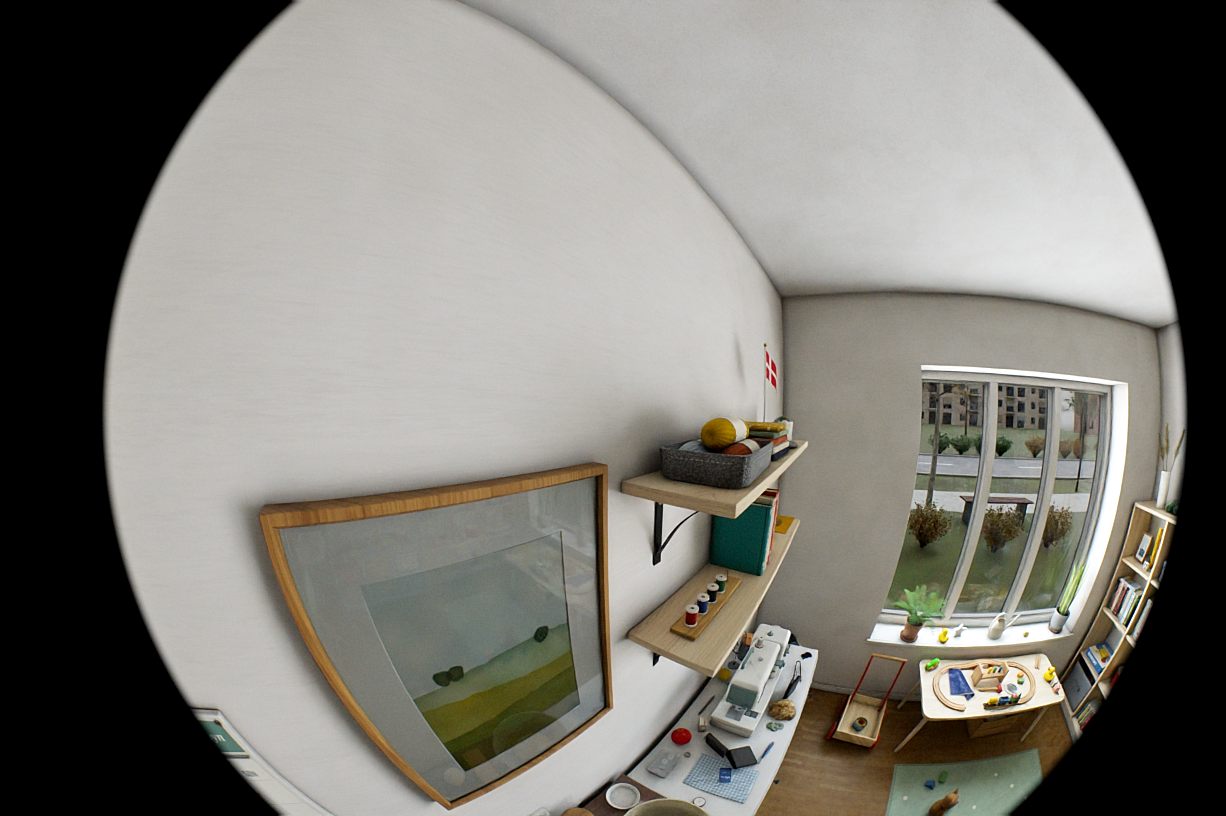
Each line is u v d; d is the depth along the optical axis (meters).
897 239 0.756
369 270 0.186
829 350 1.455
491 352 0.308
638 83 0.370
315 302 0.148
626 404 0.505
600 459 0.459
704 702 0.864
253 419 0.106
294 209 0.103
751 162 0.594
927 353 1.118
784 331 1.604
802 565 1.524
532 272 0.341
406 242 0.211
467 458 0.290
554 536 0.369
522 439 0.348
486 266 0.290
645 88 0.384
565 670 0.371
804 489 1.545
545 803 0.283
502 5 0.135
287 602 0.097
